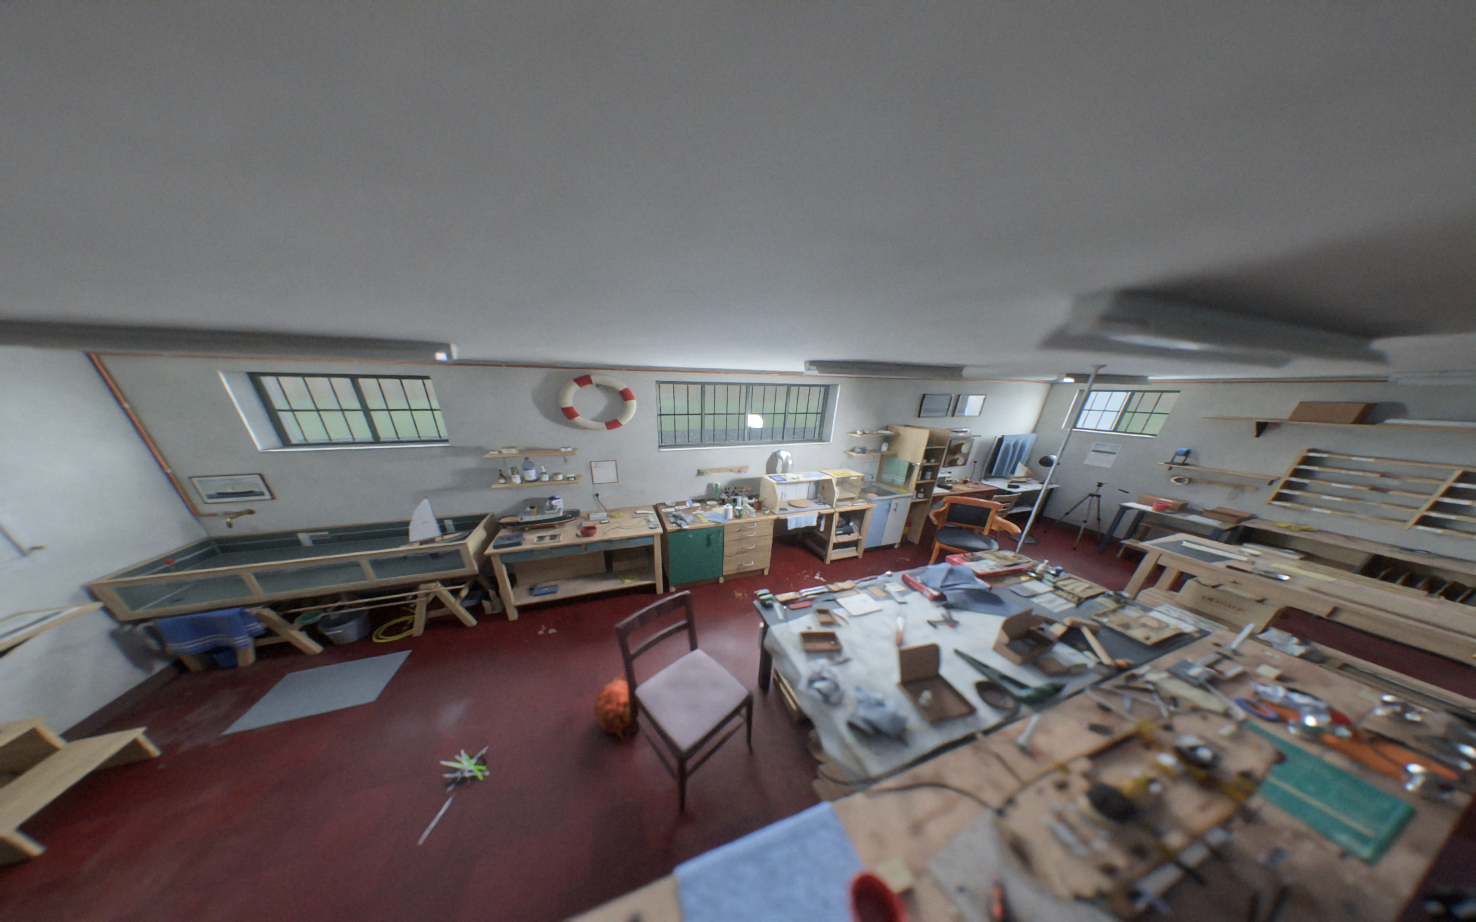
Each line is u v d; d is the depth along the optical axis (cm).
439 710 177.5
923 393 365.6
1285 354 82.4
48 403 161.1
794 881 75.7
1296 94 18.2
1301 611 271.2
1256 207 29.2
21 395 153.8
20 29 15.9
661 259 43.3
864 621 164.0
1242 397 301.1
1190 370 219.4
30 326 102.6
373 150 23.8
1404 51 15.9
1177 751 86.2
